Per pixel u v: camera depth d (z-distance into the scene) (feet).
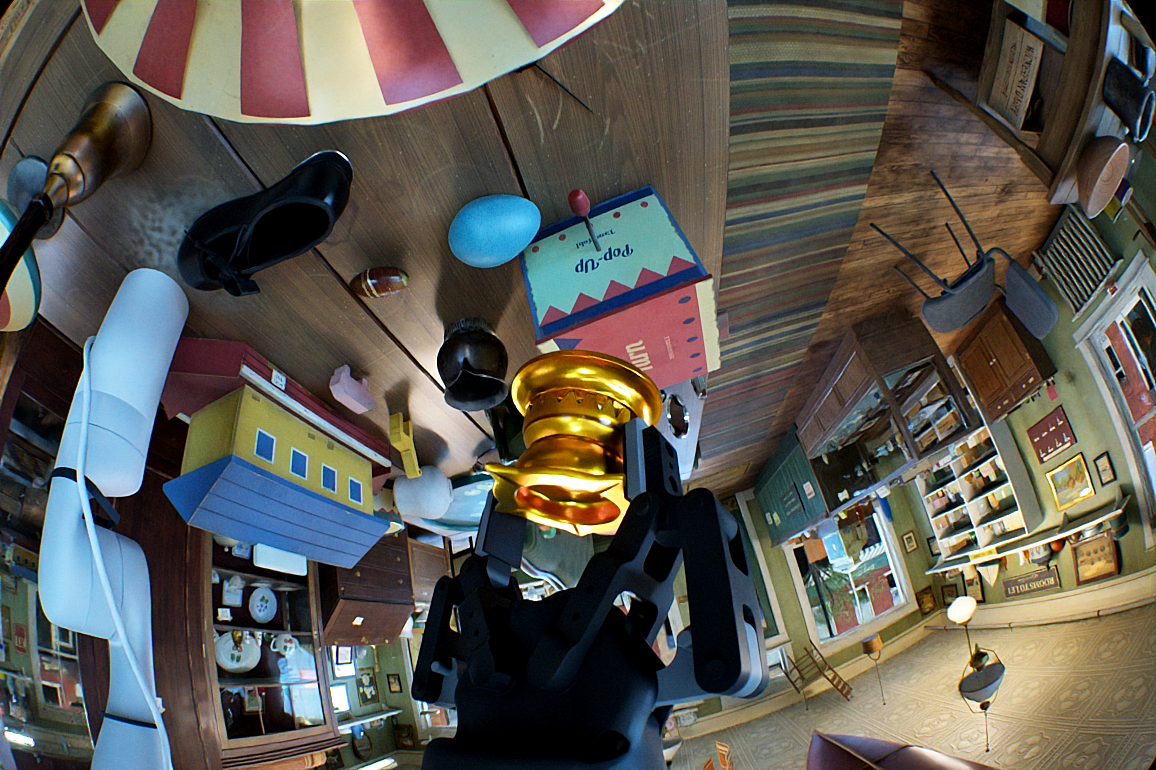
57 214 0.463
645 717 0.290
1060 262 4.940
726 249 4.855
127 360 0.716
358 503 1.828
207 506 1.060
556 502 0.621
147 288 0.815
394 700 16.909
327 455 1.704
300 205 0.861
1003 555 8.401
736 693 0.263
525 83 0.811
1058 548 5.783
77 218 0.542
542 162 1.020
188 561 3.888
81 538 0.461
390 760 10.804
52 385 2.229
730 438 11.152
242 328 1.204
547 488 0.606
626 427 0.529
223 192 0.780
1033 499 7.445
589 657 0.350
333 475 1.703
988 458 9.924
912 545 14.899
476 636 0.435
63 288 0.667
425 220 1.095
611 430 0.540
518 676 0.383
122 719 0.346
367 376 1.636
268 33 0.169
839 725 9.190
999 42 1.403
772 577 16.313
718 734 12.947
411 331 1.480
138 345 0.759
